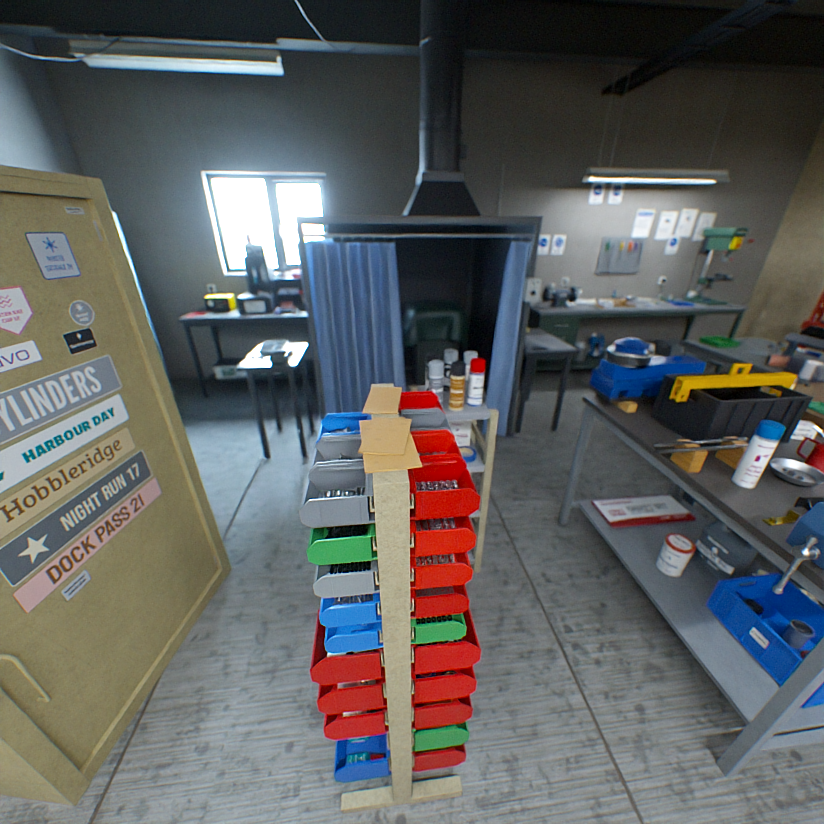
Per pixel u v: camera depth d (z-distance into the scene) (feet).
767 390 6.543
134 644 4.684
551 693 4.892
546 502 8.339
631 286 15.733
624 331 16.660
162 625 5.149
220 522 7.759
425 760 3.585
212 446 10.496
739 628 4.881
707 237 14.424
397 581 2.298
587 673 5.114
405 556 2.204
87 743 4.103
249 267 13.211
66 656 3.826
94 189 3.837
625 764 4.241
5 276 3.158
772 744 3.966
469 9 9.723
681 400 4.950
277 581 6.453
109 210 4.014
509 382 10.141
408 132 12.388
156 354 4.749
